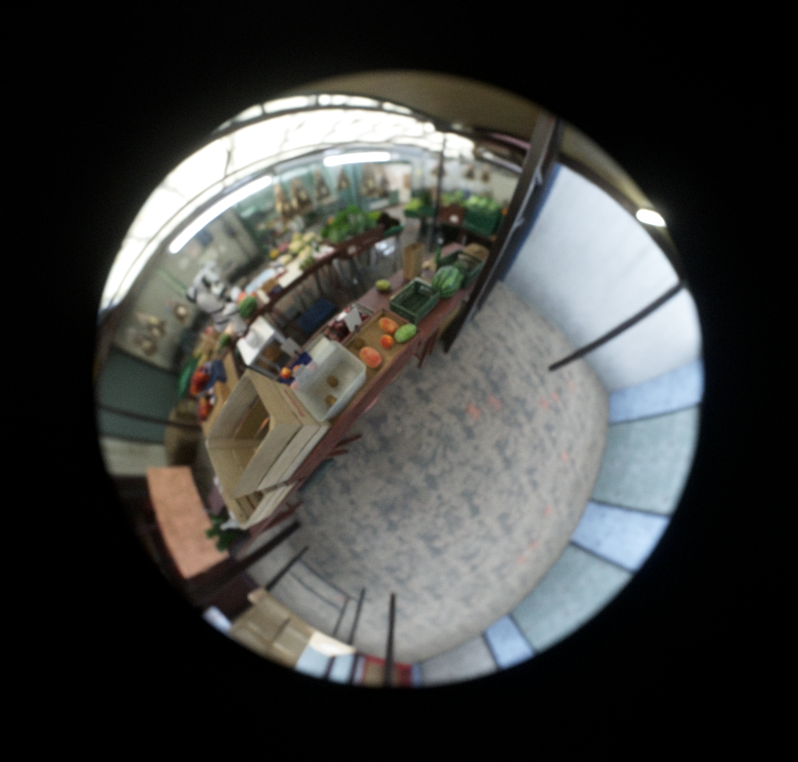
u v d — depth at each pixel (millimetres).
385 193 1298
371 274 2445
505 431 1533
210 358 916
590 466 1170
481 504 1265
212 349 906
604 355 1416
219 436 332
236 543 387
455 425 1588
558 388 1673
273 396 399
